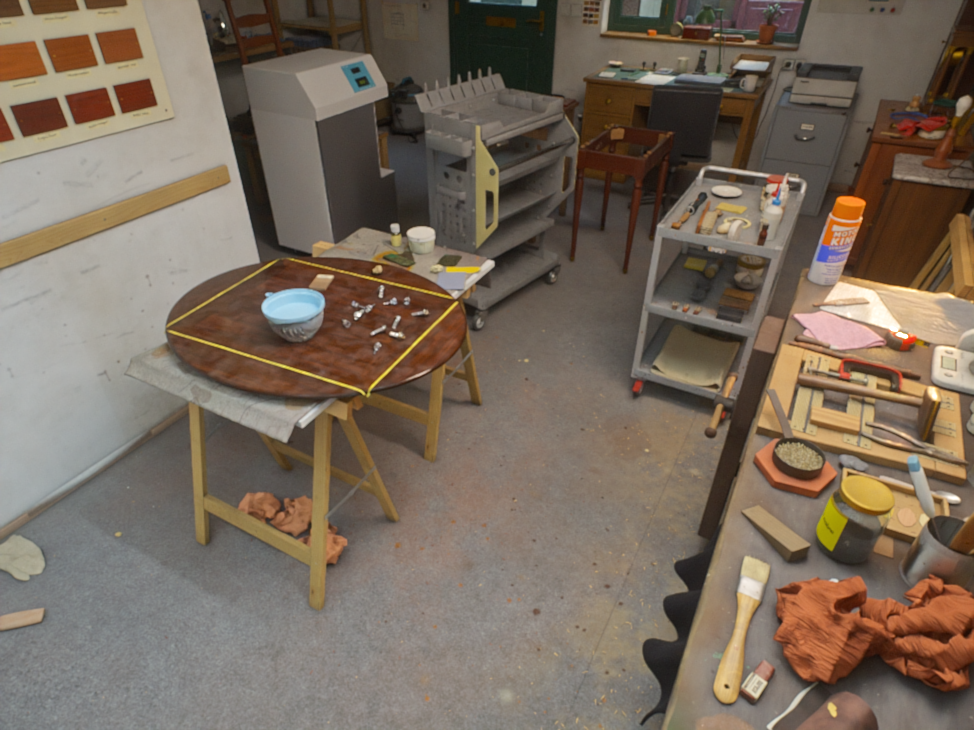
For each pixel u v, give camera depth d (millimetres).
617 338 3292
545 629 1957
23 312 2103
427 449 2536
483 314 3312
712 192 2807
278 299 1836
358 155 3754
